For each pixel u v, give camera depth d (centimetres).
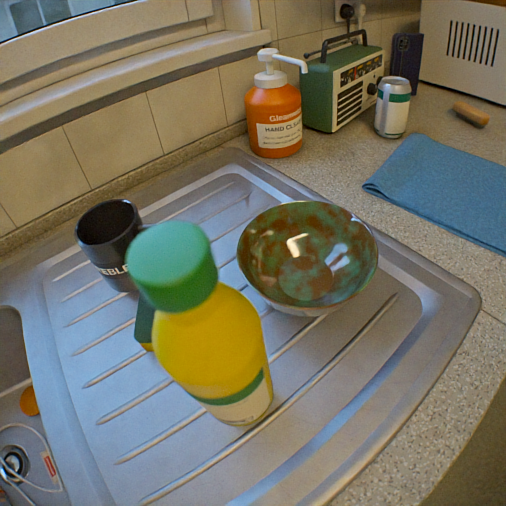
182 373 12.6
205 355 12.1
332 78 51.8
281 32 59.7
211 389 13.0
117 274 32.1
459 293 27.5
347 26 68.0
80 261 40.3
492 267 29.0
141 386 25.3
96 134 45.9
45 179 43.3
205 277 10.6
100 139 46.7
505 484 44.7
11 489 23.1
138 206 48.4
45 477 26.0
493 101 62.6
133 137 50.3
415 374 22.0
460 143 51.4
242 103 61.8
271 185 48.4
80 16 42.9
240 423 19.7
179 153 56.8
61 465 17.7
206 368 12.3
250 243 33.4
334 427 20.0
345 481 15.9
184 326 11.7
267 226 35.4
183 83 51.8
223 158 57.1
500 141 50.0
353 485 15.7
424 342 24.2
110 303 33.9
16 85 42.5
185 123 55.6
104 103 45.3
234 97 59.9
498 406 68.2
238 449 19.9
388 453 17.1
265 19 55.9
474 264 30.1
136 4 47.3
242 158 56.2
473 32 58.9
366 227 30.6
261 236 35.0
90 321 31.9
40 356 27.3
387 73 88.8
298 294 31.4
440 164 46.1
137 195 50.8
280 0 55.9
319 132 61.2
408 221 37.9
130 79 43.9
